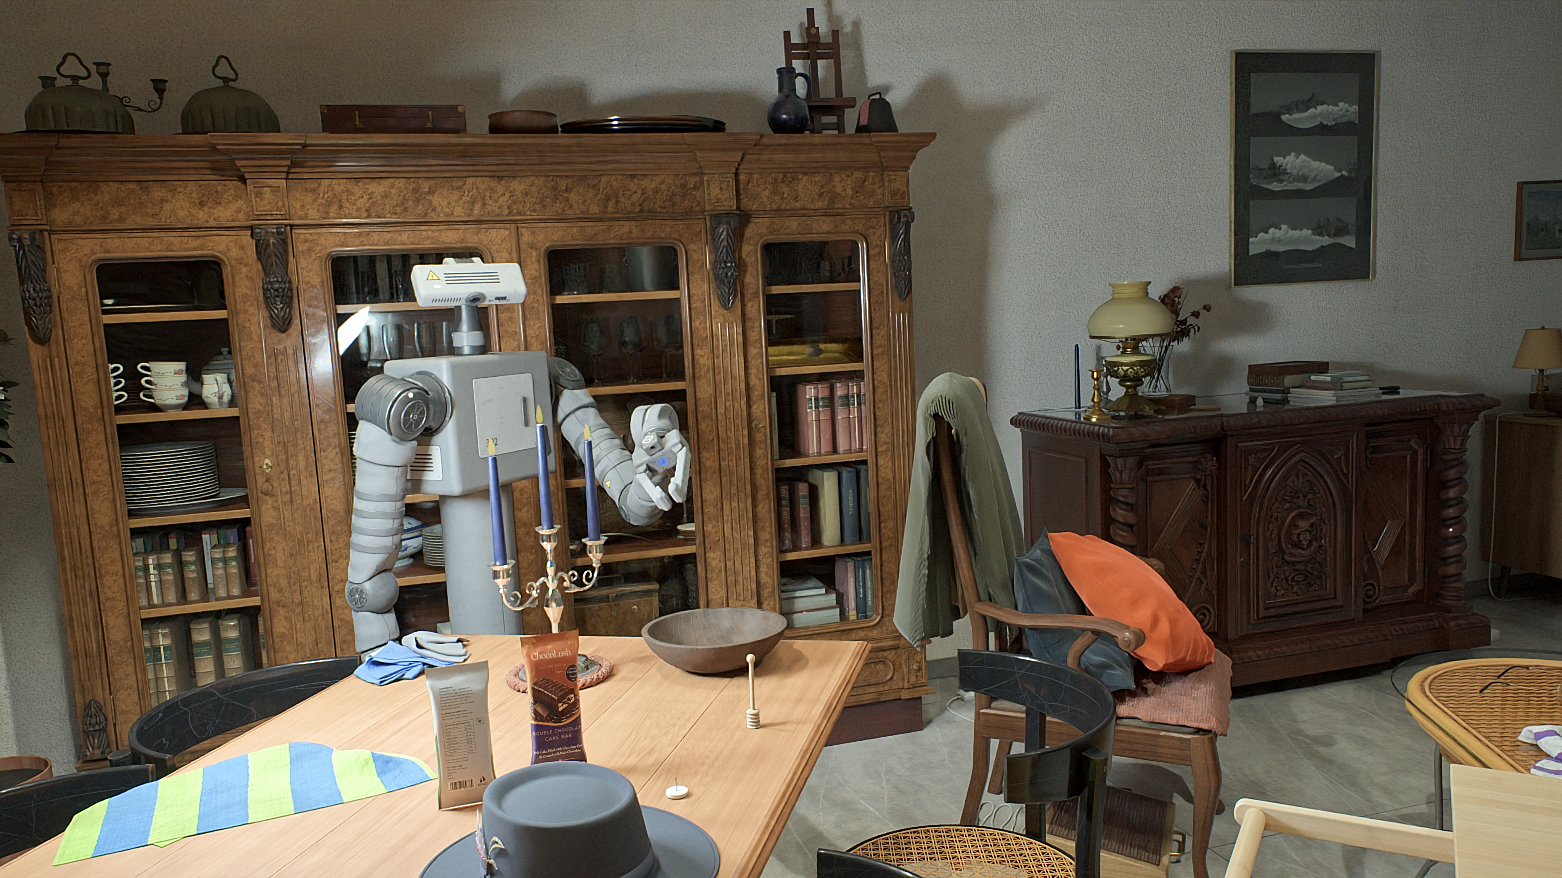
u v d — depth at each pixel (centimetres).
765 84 370.0
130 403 307.3
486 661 143.5
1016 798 150.7
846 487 353.9
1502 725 221.5
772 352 343.2
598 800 124.3
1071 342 413.3
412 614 352.2
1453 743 218.4
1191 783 314.3
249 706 204.0
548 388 246.9
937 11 384.6
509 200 305.7
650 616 337.5
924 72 385.6
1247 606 375.5
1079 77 402.8
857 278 380.2
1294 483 374.1
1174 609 260.9
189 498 301.4
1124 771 324.1
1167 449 367.1
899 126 385.1
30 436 319.9
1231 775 318.3
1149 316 365.7
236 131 286.4
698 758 156.5
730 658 185.9
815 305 379.8
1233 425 361.0
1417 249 454.1
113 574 289.0
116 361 321.2
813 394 347.3
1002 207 399.5
